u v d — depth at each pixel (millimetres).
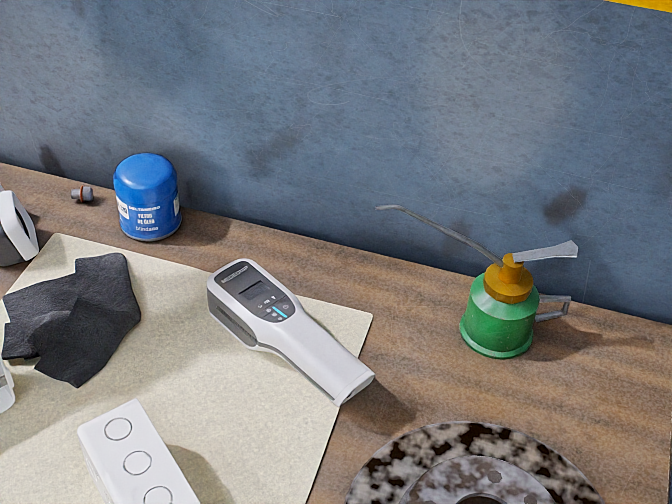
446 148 1003
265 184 1120
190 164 1135
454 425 919
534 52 895
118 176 1076
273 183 1115
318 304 1053
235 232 1139
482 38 902
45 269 1076
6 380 909
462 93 950
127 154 1157
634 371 1004
